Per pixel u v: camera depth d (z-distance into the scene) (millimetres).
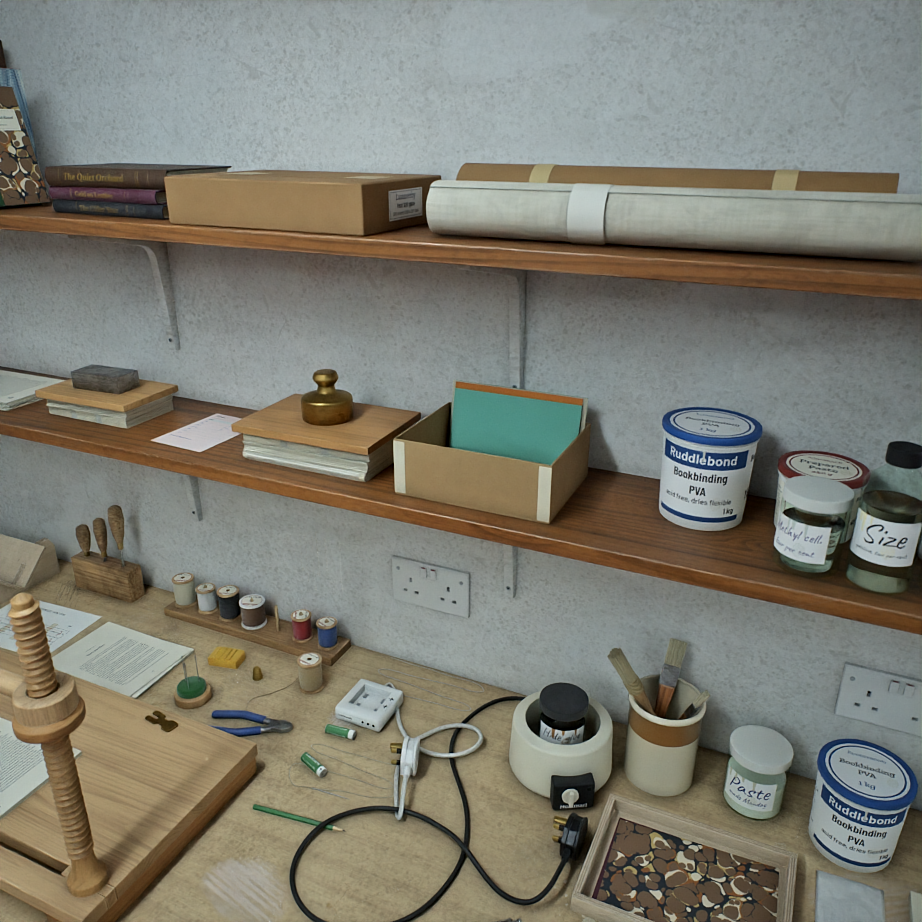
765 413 1054
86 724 1228
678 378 1086
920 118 877
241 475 1156
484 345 1190
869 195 778
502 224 909
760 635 1166
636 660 1269
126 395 1343
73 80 1336
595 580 1250
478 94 1067
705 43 937
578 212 867
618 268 830
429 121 1107
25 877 977
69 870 987
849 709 1139
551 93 1028
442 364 1231
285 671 1439
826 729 1174
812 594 864
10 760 1149
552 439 1139
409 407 1283
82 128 1363
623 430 1145
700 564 921
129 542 1692
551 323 1135
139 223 1076
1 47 1344
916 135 883
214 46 1205
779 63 913
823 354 1000
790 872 1026
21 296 1569
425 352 1236
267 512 1494
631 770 1187
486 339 1185
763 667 1182
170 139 1296
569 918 992
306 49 1146
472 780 1201
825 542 872
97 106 1334
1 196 1233
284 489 1131
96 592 1676
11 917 990
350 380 1312
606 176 948
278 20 1148
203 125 1261
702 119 966
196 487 1541
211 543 1587
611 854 1072
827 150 923
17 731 848
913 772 1141
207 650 1496
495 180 998
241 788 1184
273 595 1565
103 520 1626
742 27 916
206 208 1036
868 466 1024
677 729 1121
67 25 1303
